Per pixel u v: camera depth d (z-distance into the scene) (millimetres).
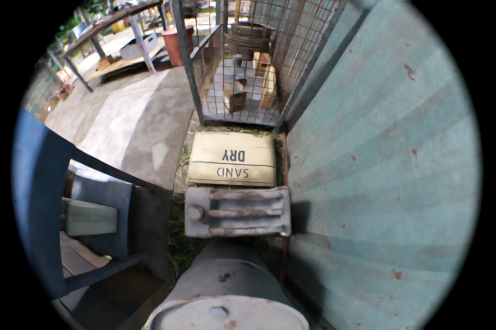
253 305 183
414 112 118
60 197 139
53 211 105
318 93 504
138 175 766
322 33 274
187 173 823
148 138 855
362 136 285
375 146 249
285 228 377
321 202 510
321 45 319
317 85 554
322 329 210
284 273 689
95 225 332
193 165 730
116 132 834
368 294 162
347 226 312
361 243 246
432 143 95
